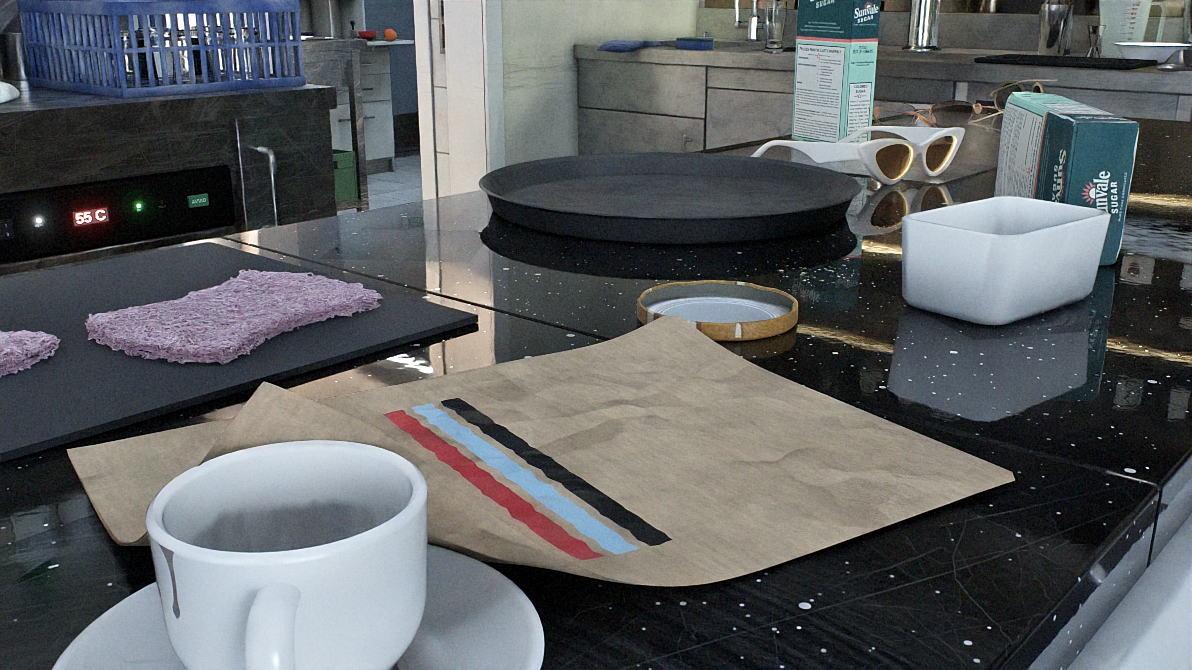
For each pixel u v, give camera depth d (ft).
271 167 6.376
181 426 1.461
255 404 0.884
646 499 1.246
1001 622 1.016
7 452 1.347
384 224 2.690
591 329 1.876
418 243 2.494
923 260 1.942
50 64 6.402
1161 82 7.843
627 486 1.278
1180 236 2.574
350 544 0.757
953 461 1.344
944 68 8.844
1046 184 2.393
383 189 20.460
